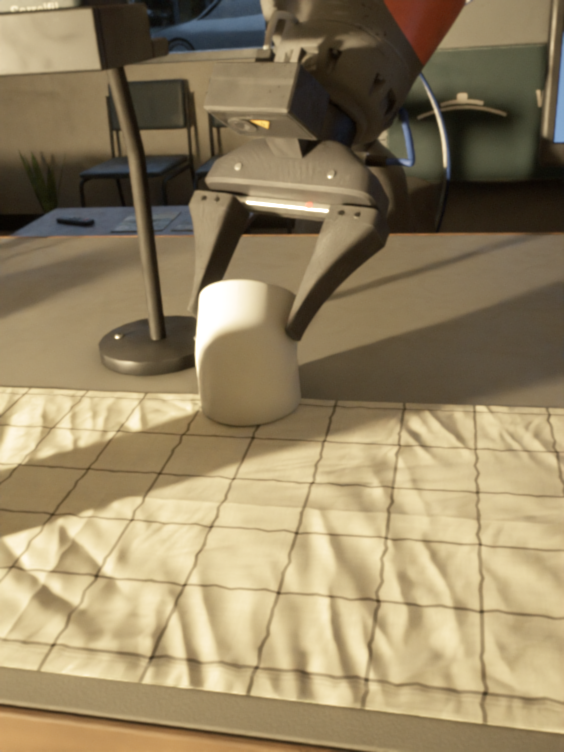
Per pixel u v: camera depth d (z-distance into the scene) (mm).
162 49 531
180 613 369
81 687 334
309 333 667
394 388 565
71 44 441
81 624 366
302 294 514
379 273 796
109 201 4570
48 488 473
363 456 484
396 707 313
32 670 345
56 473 488
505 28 1759
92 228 2986
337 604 367
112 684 334
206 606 372
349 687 323
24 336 703
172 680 333
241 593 378
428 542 404
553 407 525
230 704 321
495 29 1764
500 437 493
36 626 367
